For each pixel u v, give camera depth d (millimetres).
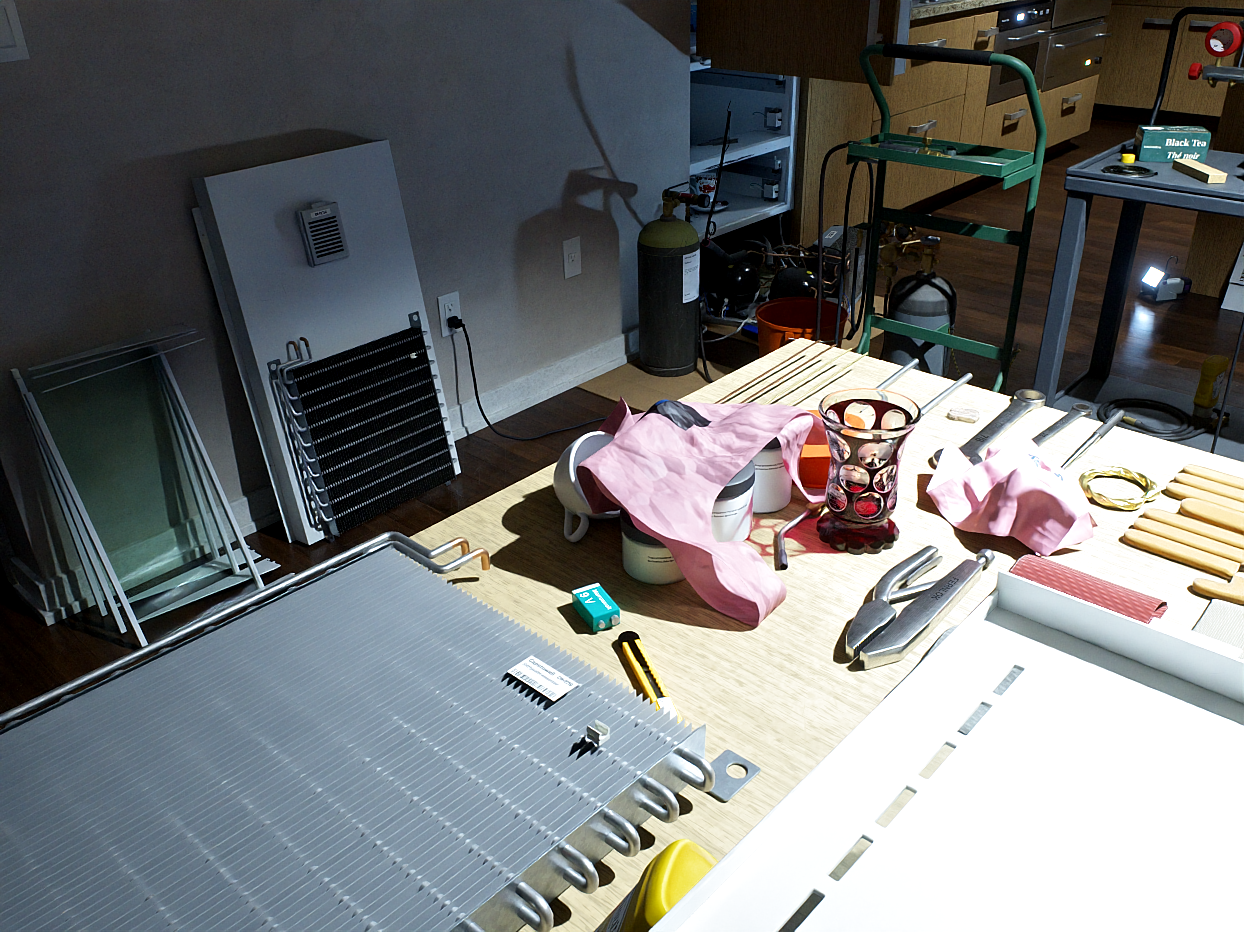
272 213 2282
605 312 3312
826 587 940
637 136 3169
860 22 2855
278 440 2386
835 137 4029
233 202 2215
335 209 2370
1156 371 3272
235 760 701
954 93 4625
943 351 2786
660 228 3123
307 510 2469
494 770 699
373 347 2478
